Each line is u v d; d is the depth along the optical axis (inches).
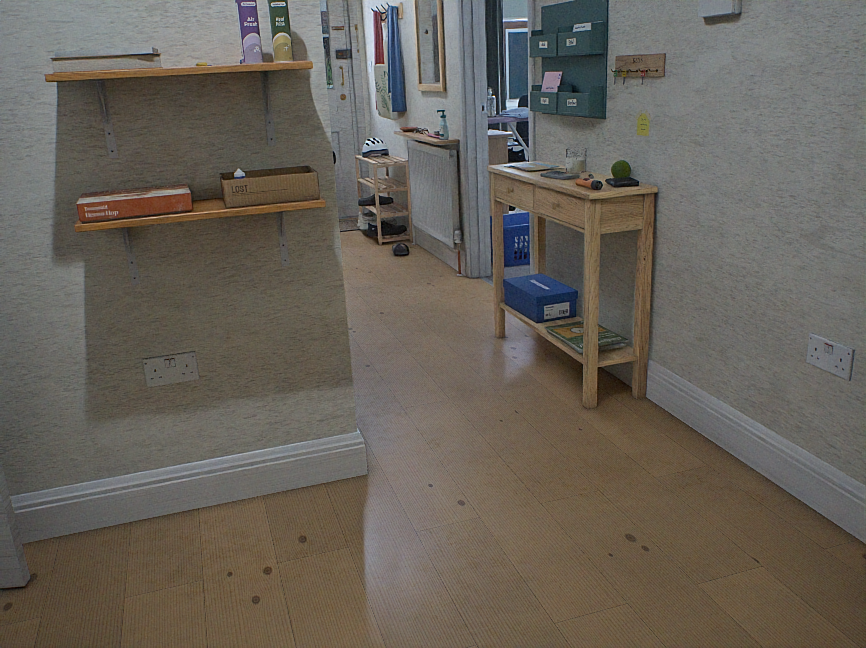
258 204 76.89
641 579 75.30
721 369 98.40
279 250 86.72
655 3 100.70
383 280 185.91
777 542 79.84
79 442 86.01
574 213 107.69
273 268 87.10
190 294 85.10
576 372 125.61
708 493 89.32
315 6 80.57
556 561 78.67
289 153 84.03
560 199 111.14
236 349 88.46
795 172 81.76
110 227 72.51
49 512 86.48
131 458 88.34
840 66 74.36
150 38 76.73
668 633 68.12
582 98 116.54
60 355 82.70
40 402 83.49
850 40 72.86
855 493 79.33
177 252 83.39
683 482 91.88
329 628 70.91
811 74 77.86
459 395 119.23
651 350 113.41
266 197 76.90
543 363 130.04
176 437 89.26
